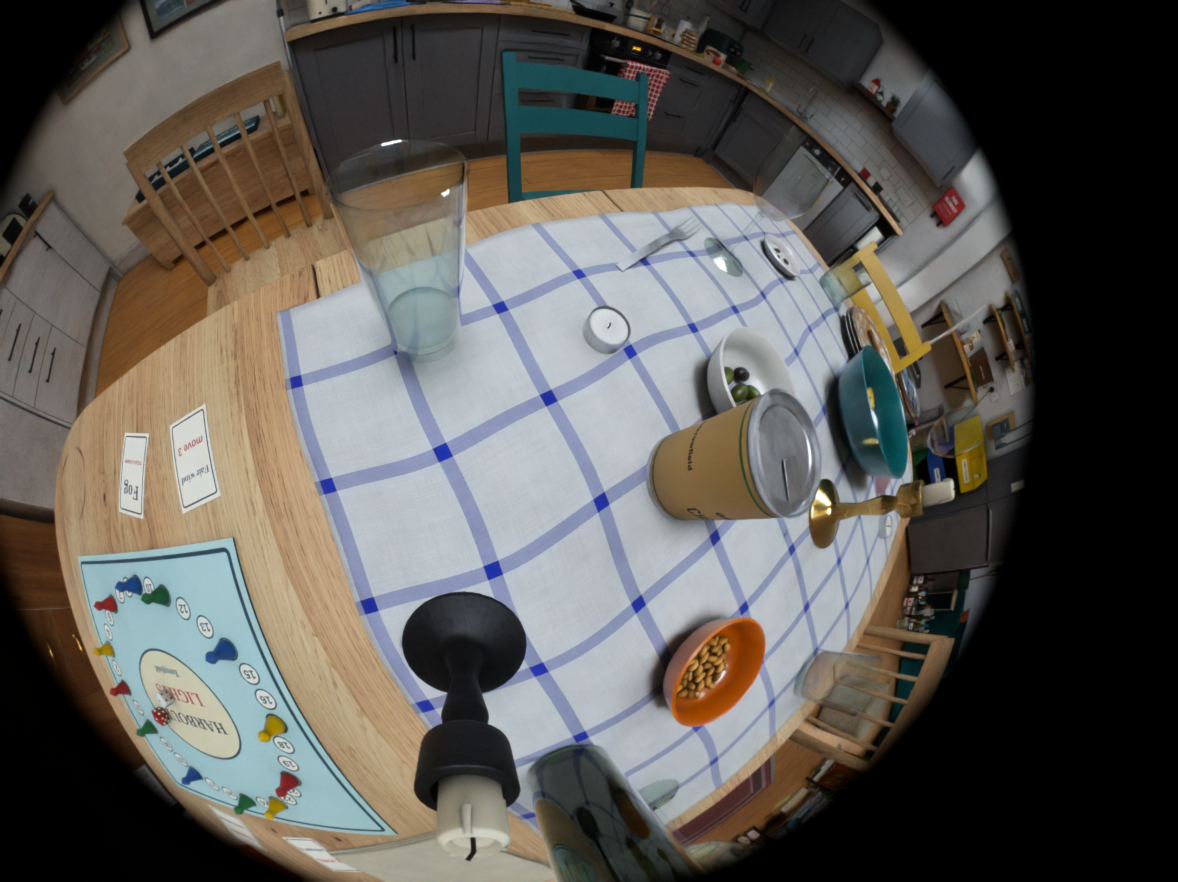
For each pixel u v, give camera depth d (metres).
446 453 0.215
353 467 0.203
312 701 0.129
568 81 0.528
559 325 0.262
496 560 0.191
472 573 0.187
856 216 1.013
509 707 0.148
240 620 0.144
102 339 0.876
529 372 0.243
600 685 0.158
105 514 0.138
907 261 0.901
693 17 0.979
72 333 0.597
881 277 0.490
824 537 0.200
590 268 0.291
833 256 1.327
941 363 0.778
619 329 0.251
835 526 0.201
